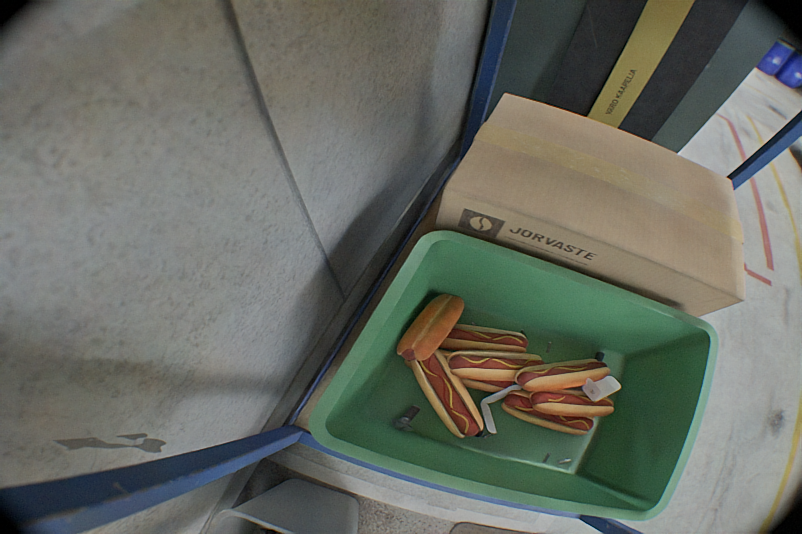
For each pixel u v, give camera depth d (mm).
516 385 434
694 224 359
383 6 247
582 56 504
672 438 297
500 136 413
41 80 76
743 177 414
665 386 366
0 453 99
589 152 409
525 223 374
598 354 477
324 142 316
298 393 665
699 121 534
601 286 365
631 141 427
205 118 172
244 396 426
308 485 576
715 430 617
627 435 373
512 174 382
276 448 351
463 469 307
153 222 179
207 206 218
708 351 326
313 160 317
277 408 579
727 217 367
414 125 533
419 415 450
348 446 288
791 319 754
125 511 107
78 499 83
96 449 180
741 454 572
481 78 489
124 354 194
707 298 344
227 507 532
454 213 411
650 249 339
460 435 393
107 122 117
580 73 540
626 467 331
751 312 771
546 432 434
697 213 367
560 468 406
